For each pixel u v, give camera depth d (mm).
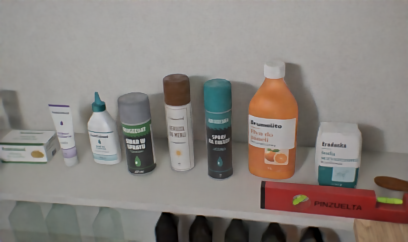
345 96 922
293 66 912
